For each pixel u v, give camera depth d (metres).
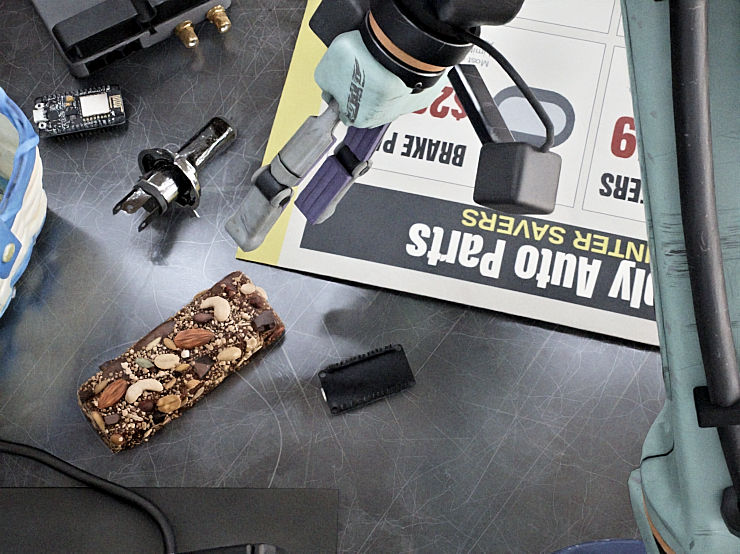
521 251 0.683
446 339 0.674
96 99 0.710
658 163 0.222
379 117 0.506
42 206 0.658
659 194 0.225
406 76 0.496
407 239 0.687
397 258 0.683
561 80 0.719
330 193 0.584
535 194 0.458
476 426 0.657
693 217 0.218
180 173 0.676
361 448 0.654
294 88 0.724
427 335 0.674
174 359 0.648
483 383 0.665
